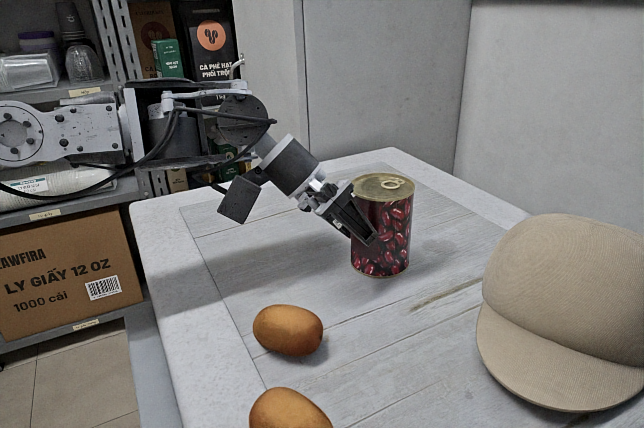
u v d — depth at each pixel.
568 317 0.383
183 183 1.698
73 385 1.479
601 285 0.368
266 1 0.885
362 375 0.403
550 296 0.391
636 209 0.744
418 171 0.829
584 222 0.403
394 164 0.864
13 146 0.392
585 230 0.392
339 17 0.826
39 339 1.564
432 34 0.934
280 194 0.754
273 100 0.984
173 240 0.635
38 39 1.429
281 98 0.938
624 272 0.365
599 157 0.780
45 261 1.476
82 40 1.444
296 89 0.855
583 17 0.747
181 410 0.386
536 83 0.857
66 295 1.554
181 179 1.688
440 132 1.056
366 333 0.451
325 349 0.433
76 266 1.529
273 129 1.031
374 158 0.897
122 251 1.582
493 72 0.943
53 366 1.557
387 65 0.915
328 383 0.397
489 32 0.928
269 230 0.646
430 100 1.003
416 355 0.422
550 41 0.810
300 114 0.873
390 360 0.418
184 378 0.411
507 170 0.972
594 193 0.804
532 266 0.407
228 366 0.422
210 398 0.390
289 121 0.928
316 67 0.846
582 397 0.352
